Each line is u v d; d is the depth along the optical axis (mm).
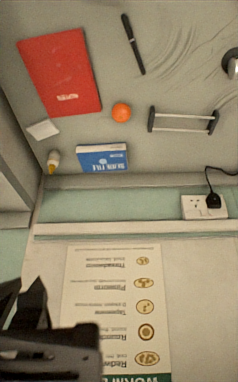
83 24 420
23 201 702
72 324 587
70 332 126
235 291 630
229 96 570
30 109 593
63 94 547
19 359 111
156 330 578
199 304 614
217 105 595
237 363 529
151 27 429
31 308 146
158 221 735
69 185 815
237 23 415
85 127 654
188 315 599
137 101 584
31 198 762
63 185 815
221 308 606
